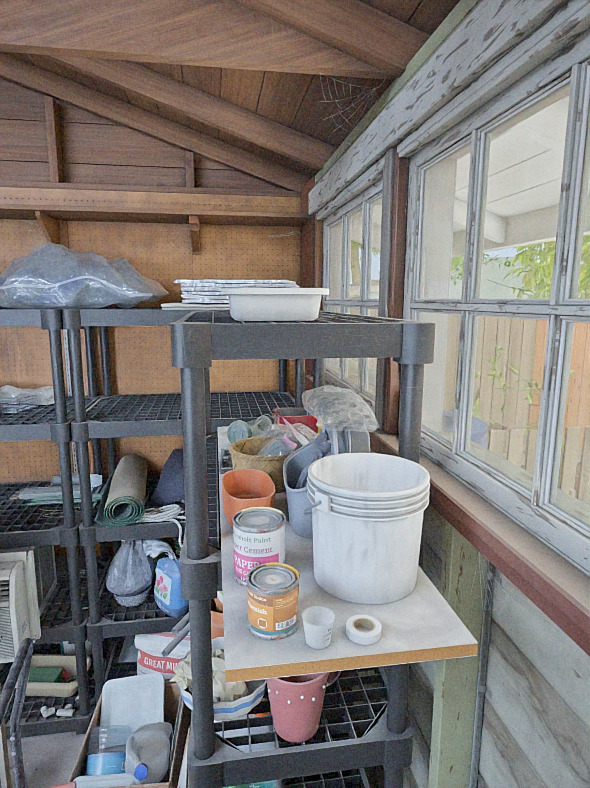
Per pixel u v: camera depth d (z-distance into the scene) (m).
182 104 1.883
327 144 1.987
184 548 0.966
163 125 2.342
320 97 1.620
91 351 2.404
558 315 0.706
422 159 1.127
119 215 2.189
